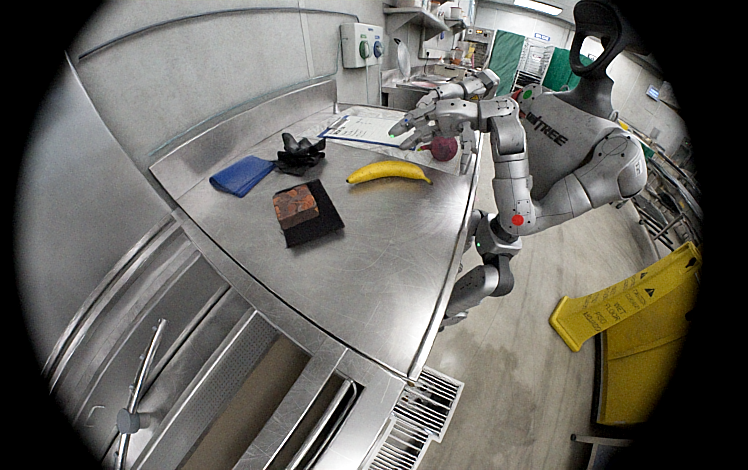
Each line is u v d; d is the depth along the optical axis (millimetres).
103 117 196
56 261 154
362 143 521
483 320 994
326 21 555
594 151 162
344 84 844
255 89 500
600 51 2012
